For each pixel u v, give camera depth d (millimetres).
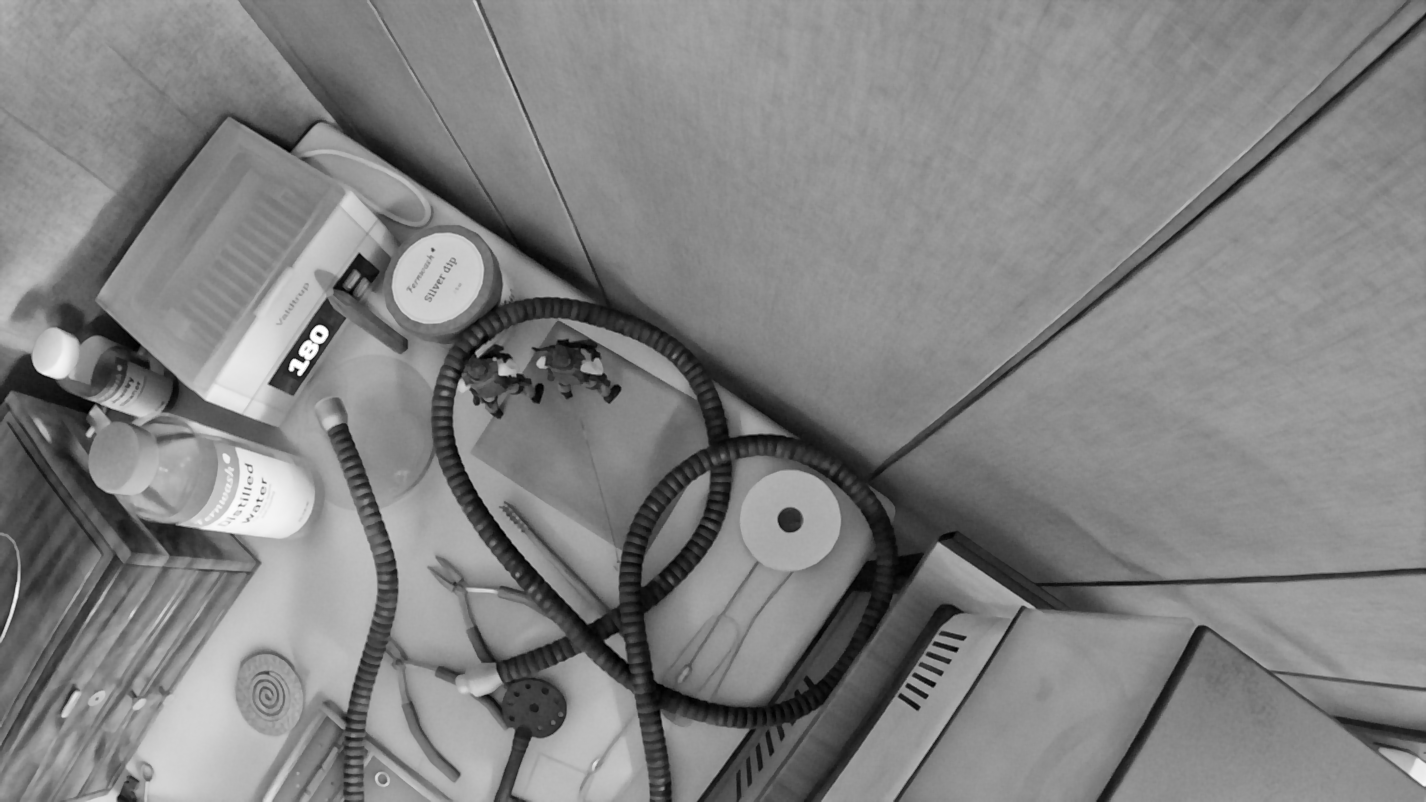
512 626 528
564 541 541
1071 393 265
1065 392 268
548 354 476
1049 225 193
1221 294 169
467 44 322
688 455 551
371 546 484
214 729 508
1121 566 389
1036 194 186
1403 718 295
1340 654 289
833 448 576
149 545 410
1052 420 295
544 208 489
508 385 492
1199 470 248
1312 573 253
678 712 496
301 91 604
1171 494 278
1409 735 297
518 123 376
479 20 292
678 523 543
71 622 376
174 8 443
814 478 522
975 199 205
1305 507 218
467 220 600
